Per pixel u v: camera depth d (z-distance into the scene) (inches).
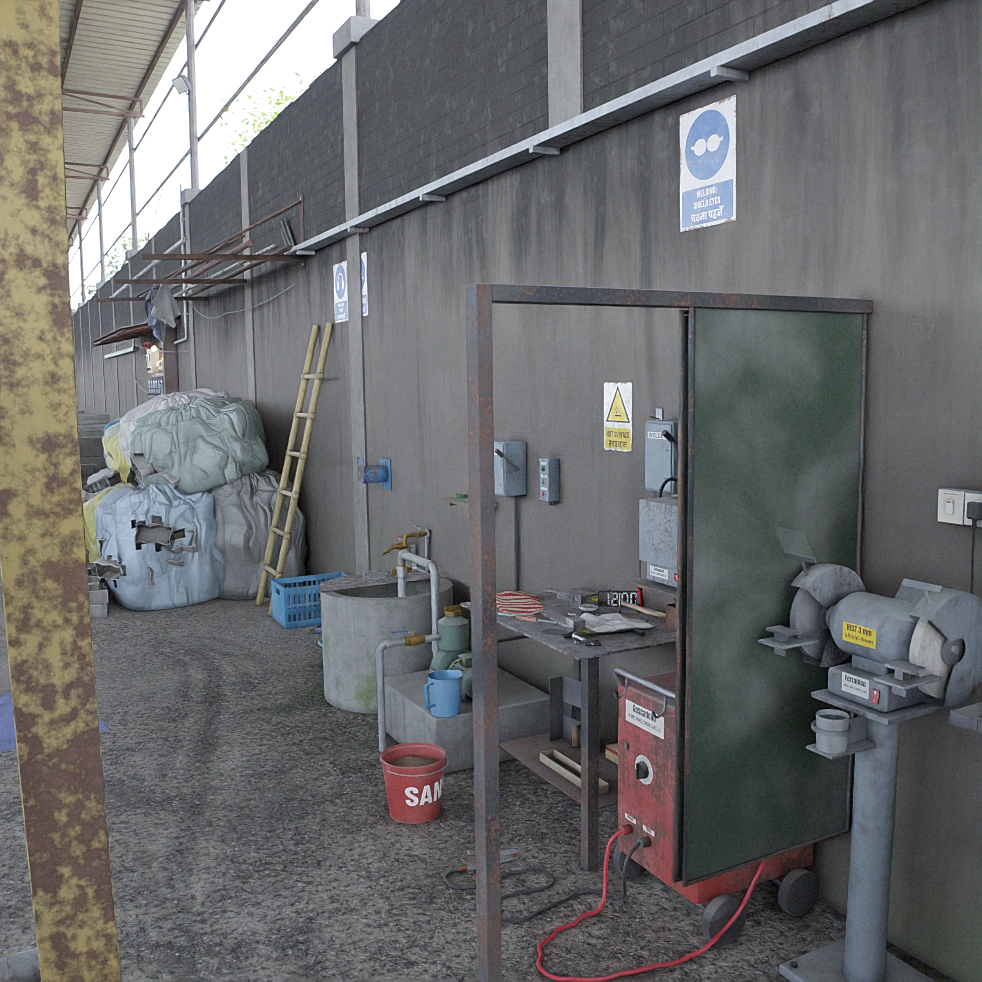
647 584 118.99
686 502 100.83
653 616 142.28
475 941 114.47
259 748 177.01
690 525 99.58
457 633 177.09
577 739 154.27
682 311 97.94
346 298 267.24
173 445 292.05
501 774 164.05
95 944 29.15
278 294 321.55
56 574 27.69
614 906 121.70
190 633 259.51
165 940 114.83
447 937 115.40
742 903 112.36
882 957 101.29
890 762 98.37
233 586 298.01
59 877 28.48
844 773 114.61
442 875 130.33
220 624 268.93
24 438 26.95
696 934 114.89
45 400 27.11
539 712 171.91
